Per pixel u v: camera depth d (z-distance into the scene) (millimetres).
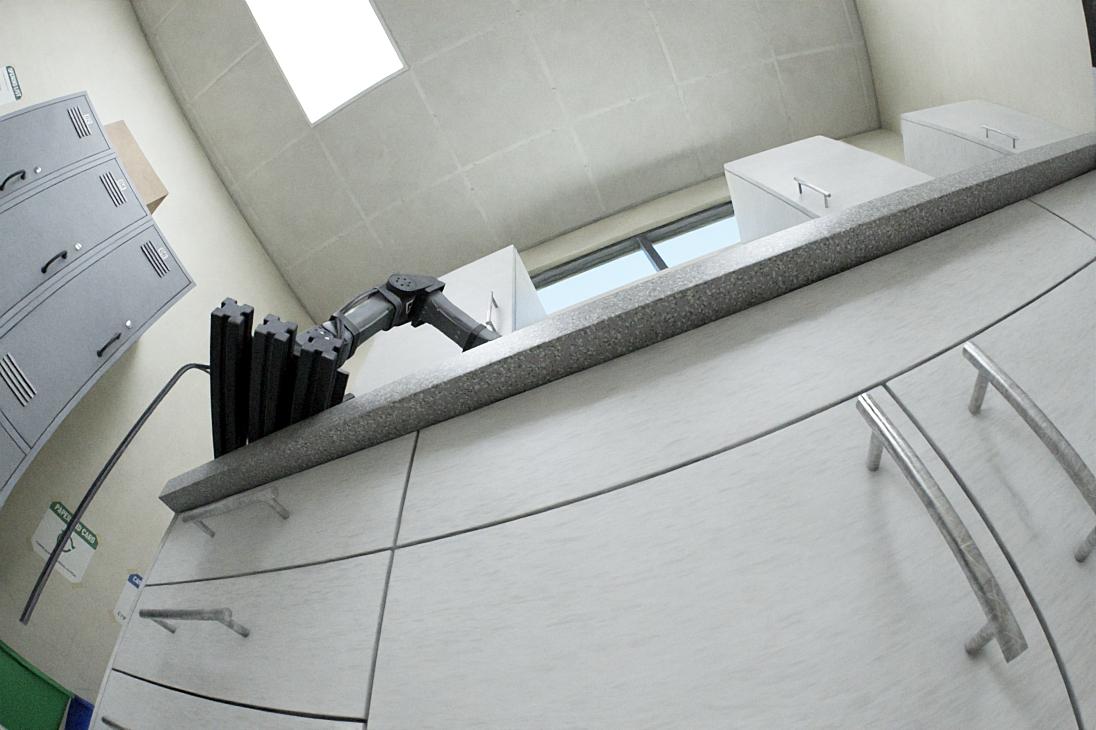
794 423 278
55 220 743
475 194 2254
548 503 315
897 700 122
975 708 93
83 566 858
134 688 291
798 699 150
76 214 822
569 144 2118
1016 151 723
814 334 323
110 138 1007
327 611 309
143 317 1047
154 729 241
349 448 476
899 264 331
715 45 1793
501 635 247
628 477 303
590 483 314
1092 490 91
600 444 339
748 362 335
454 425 436
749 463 268
